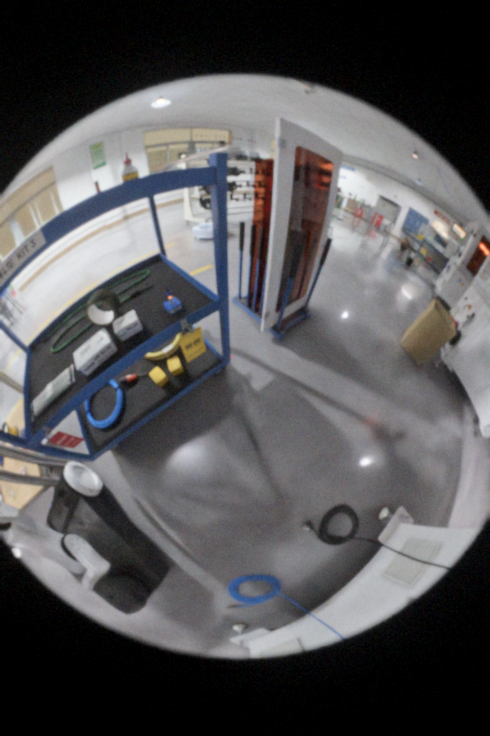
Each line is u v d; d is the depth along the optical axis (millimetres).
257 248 756
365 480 621
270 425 780
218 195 224
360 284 1437
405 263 2271
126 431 603
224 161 165
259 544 501
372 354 997
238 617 225
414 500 493
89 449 531
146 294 514
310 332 1059
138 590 188
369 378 907
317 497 606
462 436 614
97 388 350
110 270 1513
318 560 427
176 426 764
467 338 593
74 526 315
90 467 610
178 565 417
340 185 4289
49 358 385
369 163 2389
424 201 1885
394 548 258
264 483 650
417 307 1412
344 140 1487
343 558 407
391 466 637
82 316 466
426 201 1805
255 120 1505
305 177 369
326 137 1743
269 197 489
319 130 1406
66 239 2399
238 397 844
